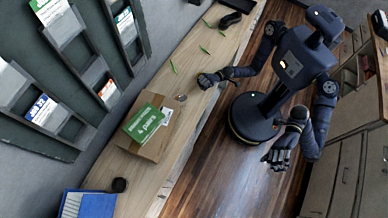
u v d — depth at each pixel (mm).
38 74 371
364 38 1603
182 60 1118
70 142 562
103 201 631
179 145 900
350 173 1164
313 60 815
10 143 355
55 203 627
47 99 409
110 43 576
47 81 405
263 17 2759
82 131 611
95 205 568
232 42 1220
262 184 1702
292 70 938
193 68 1099
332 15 643
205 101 1013
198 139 1843
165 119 817
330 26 634
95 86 602
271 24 938
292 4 3051
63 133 536
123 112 910
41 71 376
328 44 851
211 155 1786
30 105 380
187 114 973
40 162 493
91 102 617
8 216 406
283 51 957
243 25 1309
